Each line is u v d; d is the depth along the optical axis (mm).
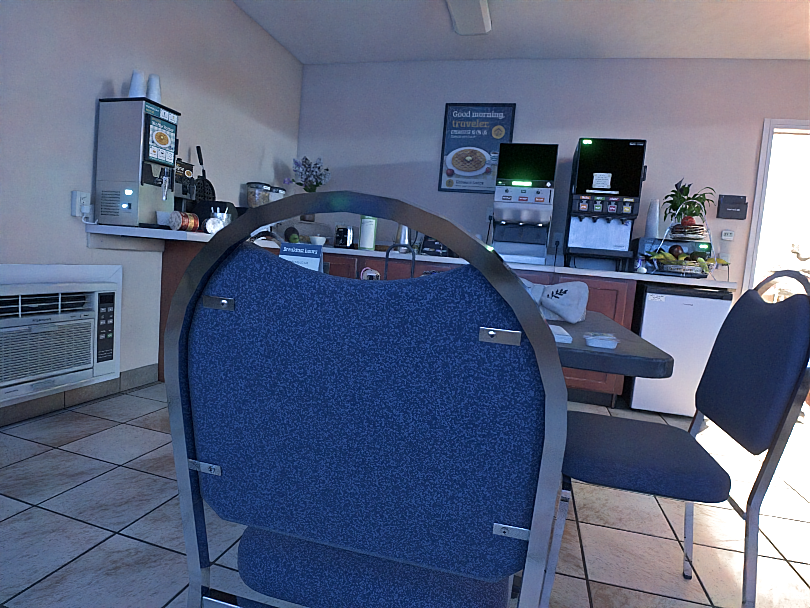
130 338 2621
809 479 2157
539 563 469
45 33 1967
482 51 3575
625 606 1223
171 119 2346
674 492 994
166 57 2636
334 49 3765
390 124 3948
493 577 504
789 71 3167
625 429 1233
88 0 2136
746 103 3253
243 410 525
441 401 463
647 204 3472
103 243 2364
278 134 3865
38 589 1091
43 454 1773
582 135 3559
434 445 477
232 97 3244
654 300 2957
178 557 1269
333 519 535
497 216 3308
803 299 955
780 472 2222
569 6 2840
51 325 2032
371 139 4000
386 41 3548
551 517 452
